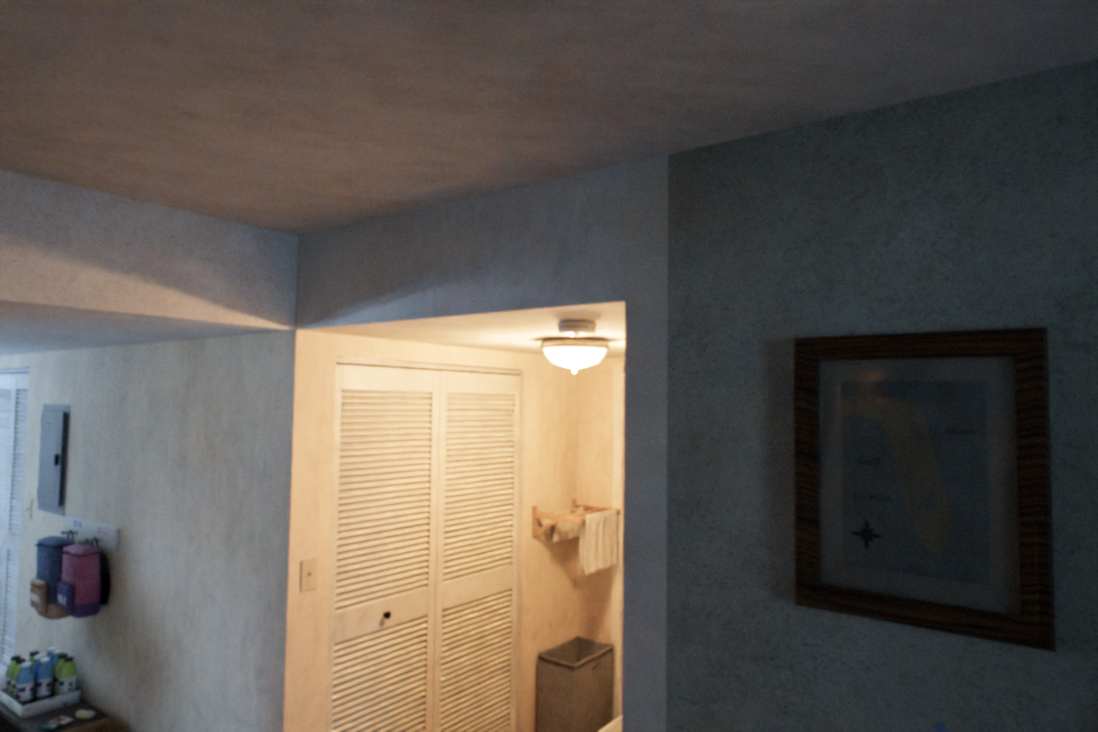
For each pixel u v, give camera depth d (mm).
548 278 1960
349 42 1230
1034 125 1305
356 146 1731
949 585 1338
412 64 1307
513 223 2046
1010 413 1294
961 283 1362
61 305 2059
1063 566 1247
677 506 1694
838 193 1507
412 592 3128
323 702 2723
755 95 1417
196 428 3069
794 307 1550
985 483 1312
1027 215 1304
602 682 3779
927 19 1134
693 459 1675
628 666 1751
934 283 1389
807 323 1532
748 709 1567
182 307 2336
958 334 1332
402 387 3106
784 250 1570
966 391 1337
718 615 1619
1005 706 1287
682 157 1732
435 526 3246
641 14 1129
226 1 1110
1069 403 1253
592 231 1880
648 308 1767
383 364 3025
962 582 1326
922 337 1368
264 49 1259
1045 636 1232
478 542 3501
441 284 2211
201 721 2925
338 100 1468
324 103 1484
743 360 1613
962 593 1325
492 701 3542
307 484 2686
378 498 2990
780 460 1552
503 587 3617
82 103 1503
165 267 2295
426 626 3192
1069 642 1237
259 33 1205
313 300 2608
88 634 3612
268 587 2688
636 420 1772
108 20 1171
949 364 1356
